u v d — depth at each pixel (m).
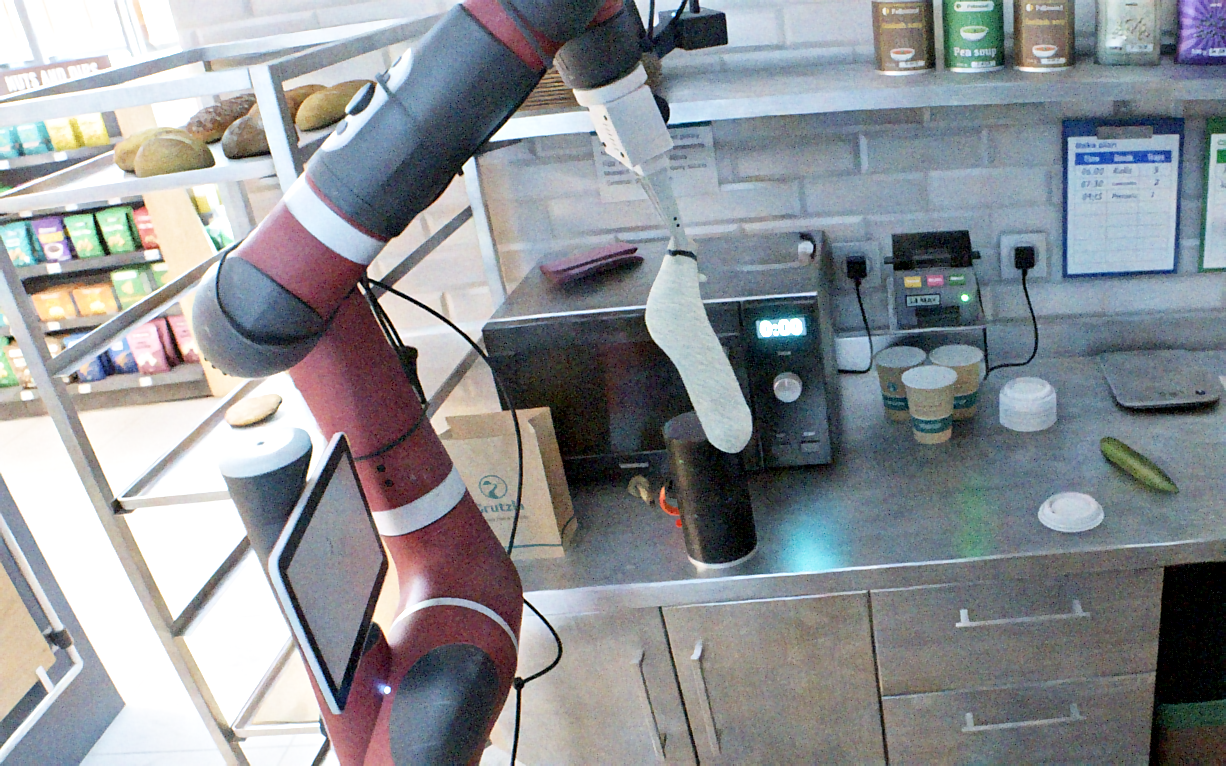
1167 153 1.879
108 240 3.932
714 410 1.214
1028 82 1.527
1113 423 1.828
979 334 2.027
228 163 1.217
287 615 0.794
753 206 1.862
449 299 1.872
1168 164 1.890
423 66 0.754
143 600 1.385
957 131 1.839
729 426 1.233
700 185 1.828
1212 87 1.558
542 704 1.527
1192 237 1.995
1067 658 1.597
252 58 1.598
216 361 0.789
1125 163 1.880
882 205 1.891
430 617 1.005
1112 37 1.651
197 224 3.881
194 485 1.375
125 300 4.047
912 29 1.589
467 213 1.723
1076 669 1.610
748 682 1.549
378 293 1.385
